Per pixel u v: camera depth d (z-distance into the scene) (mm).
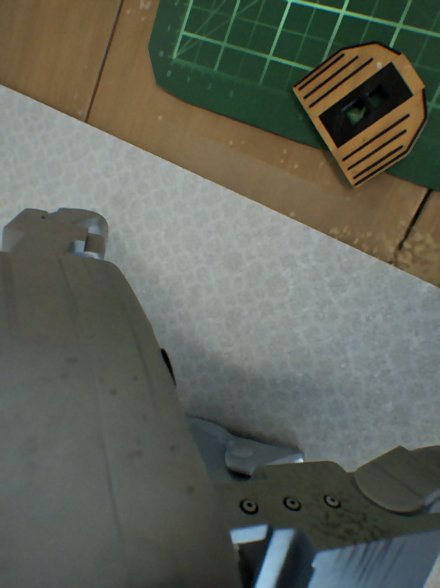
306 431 225
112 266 104
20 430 58
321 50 202
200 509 62
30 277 85
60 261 96
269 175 221
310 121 207
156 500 59
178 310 249
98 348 72
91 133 260
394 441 207
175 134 240
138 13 241
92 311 80
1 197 297
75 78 264
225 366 240
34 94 278
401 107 184
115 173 256
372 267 203
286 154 216
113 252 263
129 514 56
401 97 183
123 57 248
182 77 232
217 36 221
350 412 215
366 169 192
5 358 65
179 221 242
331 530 82
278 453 217
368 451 213
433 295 193
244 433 240
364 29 193
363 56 188
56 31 266
